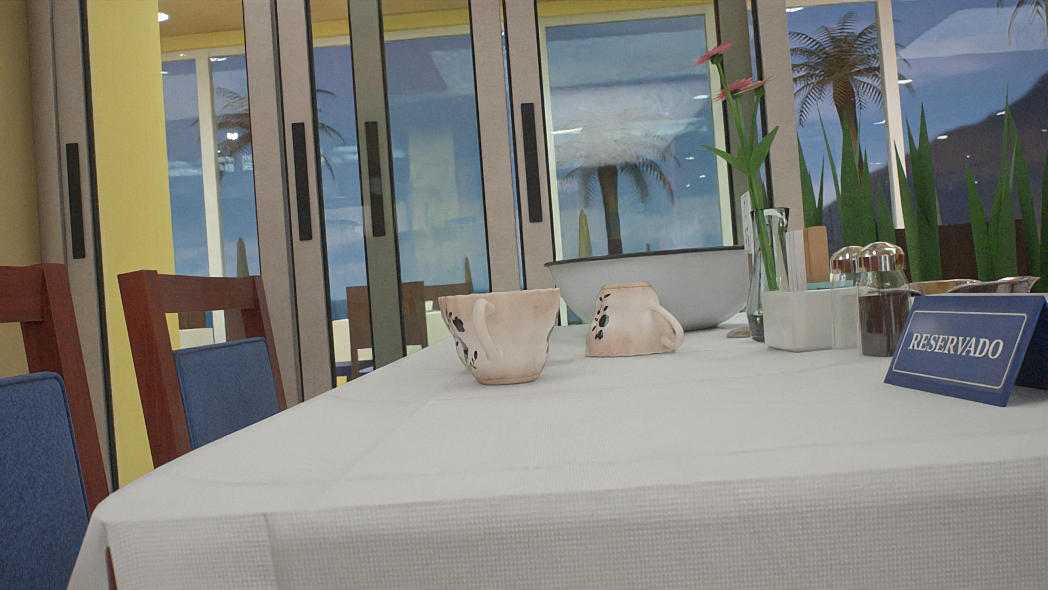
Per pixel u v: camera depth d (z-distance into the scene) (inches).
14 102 61.48
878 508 10.33
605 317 34.96
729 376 24.50
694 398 20.58
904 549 10.36
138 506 12.30
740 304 47.60
